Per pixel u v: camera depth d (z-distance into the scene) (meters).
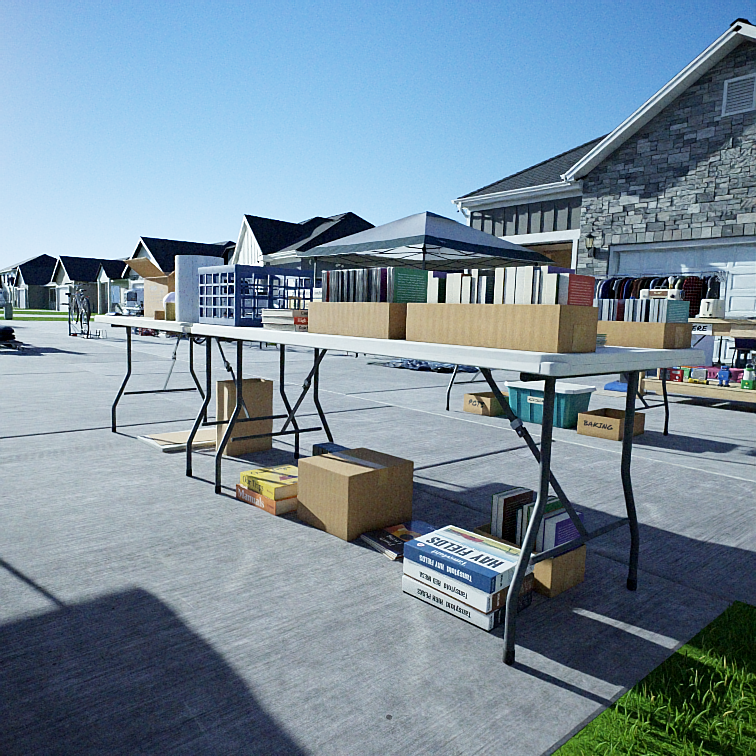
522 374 1.295
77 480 2.661
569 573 1.738
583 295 1.241
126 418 4.152
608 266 13.652
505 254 11.872
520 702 1.225
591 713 1.198
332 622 1.516
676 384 5.784
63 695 1.200
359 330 1.669
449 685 1.274
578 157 15.522
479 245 11.590
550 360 1.168
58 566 1.787
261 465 3.019
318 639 1.436
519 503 1.871
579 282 1.225
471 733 1.129
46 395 5.062
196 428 2.781
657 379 6.017
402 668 1.329
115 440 3.469
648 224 12.828
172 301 3.065
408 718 1.165
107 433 3.650
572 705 1.221
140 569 1.785
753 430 4.482
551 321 1.193
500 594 1.514
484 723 1.158
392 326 1.577
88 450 3.212
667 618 1.592
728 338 12.018
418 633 1.477
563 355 1.166
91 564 1.808
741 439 4.115
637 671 1.347
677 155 12.297
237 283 2.229
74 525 2.121
